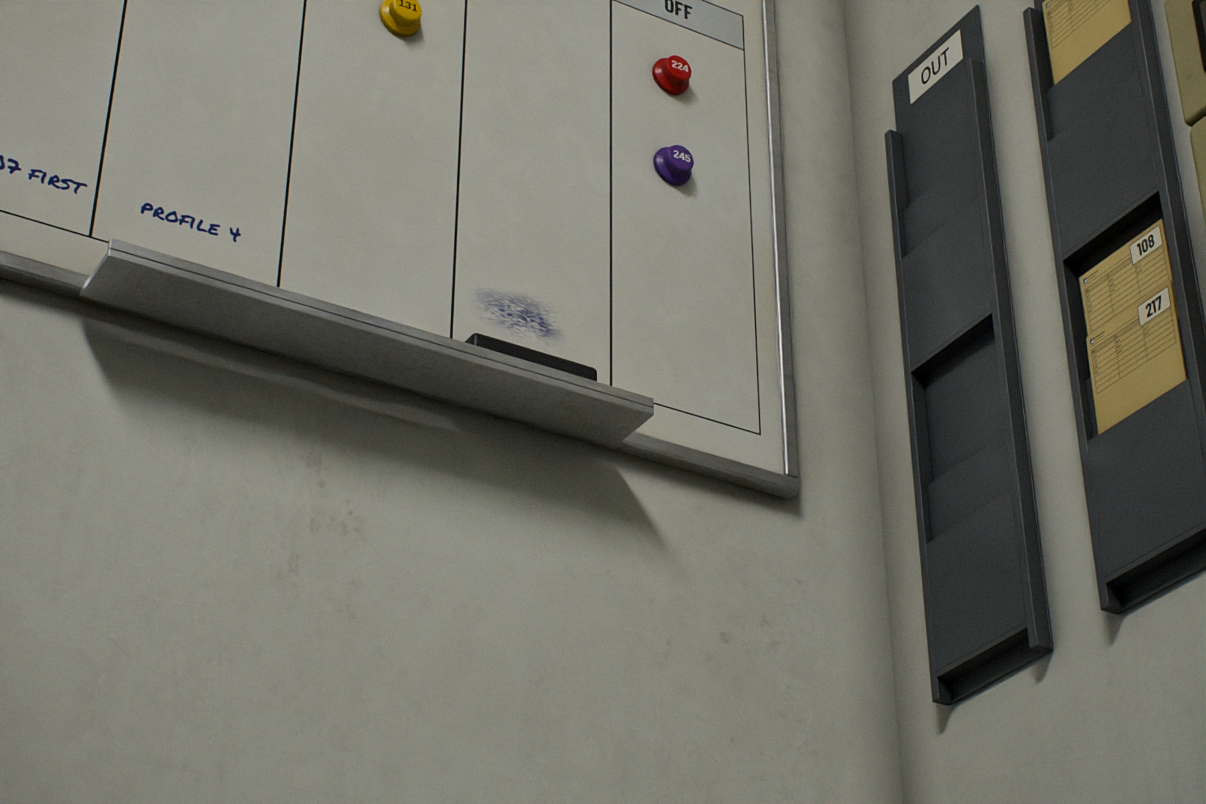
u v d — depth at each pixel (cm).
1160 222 149.3
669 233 171.2
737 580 159.9
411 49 166.0
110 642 132.1
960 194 171.4
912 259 173.6
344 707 138.2
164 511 138.1
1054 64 165.4
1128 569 141.5
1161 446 141.9
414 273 156.0
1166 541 139.1
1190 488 138.5
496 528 150.8
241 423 144.1
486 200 162.8
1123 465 144.7
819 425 171.7
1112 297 151.7
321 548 142.8
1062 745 144.9
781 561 163.0
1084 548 148.3
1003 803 148.6
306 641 139.0
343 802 135.2
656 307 166.7
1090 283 154.2
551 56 173.6
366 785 136.5
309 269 151.3
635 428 155.4
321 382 148.9
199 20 156.6
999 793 149.2
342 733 137.3
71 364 139.6
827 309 178.3
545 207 165.6
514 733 143.9
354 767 136.7
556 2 176.8
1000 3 175.6
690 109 179.1
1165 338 145.3
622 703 149.5
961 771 153.4
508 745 143.2
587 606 151.8
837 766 156.7
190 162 150.3
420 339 146.2
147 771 129.5
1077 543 149.1
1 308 138.8
